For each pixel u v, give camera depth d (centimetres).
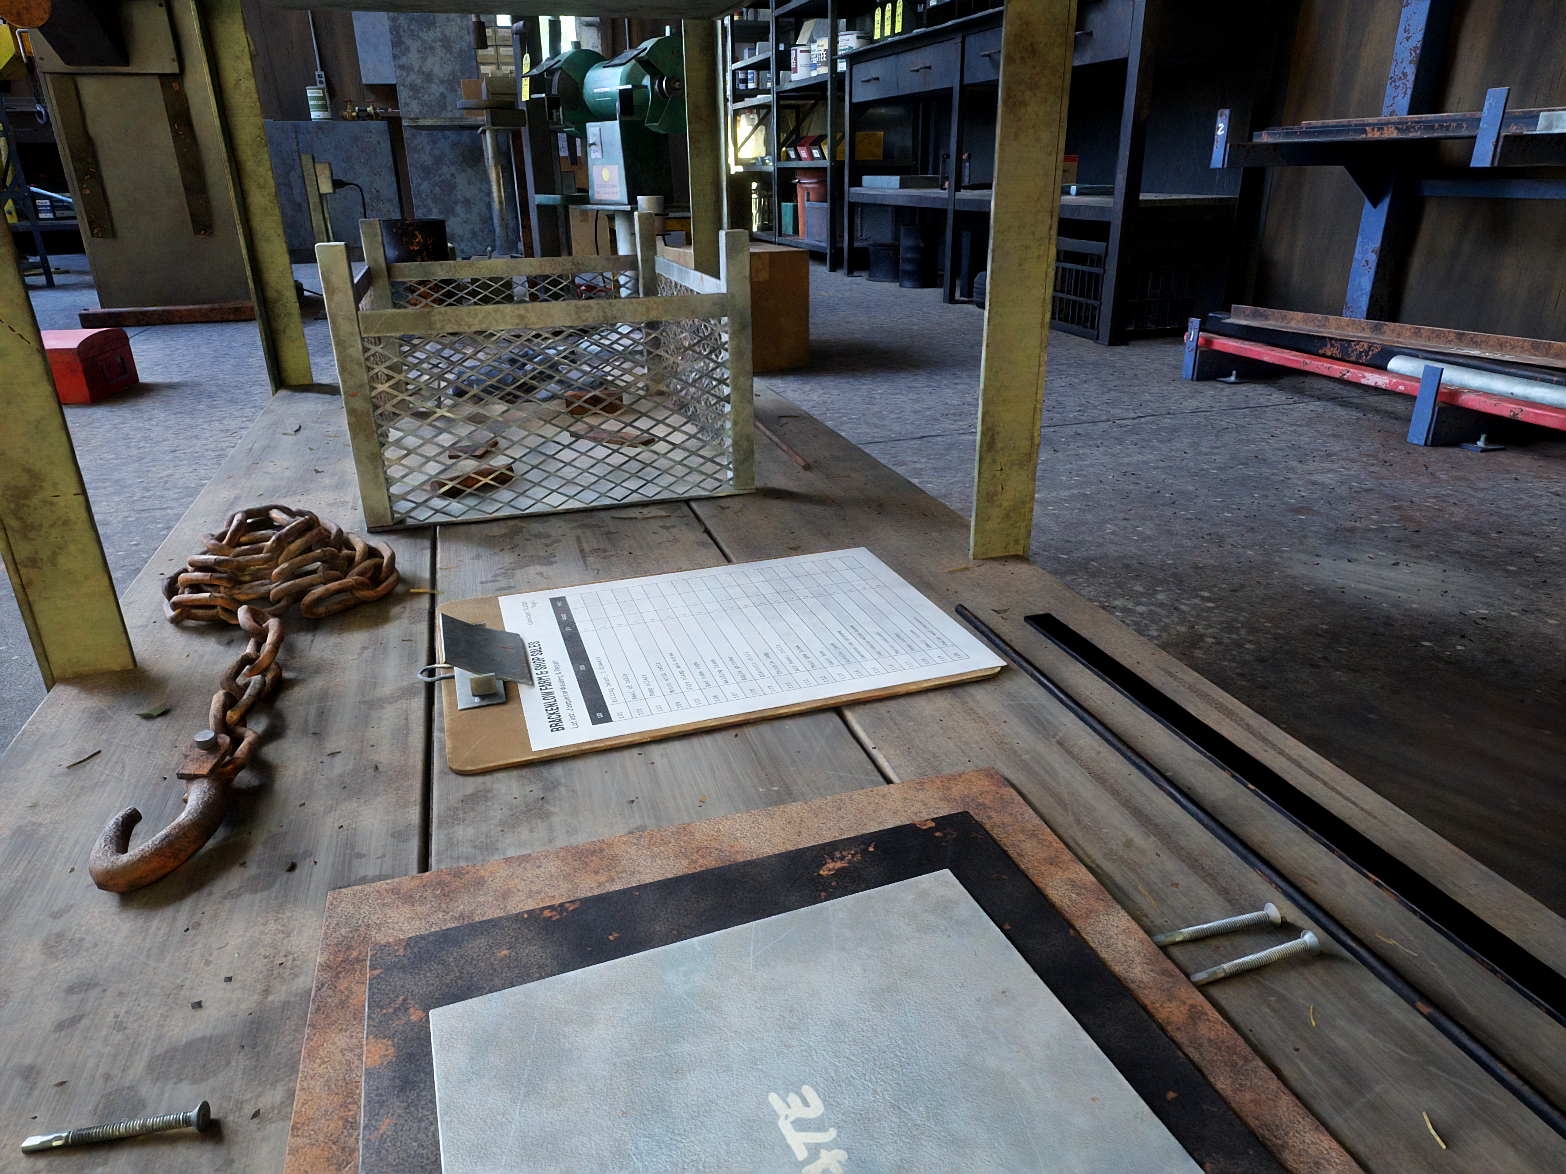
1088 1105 30.9
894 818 45.9
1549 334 218.8
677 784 49.9
